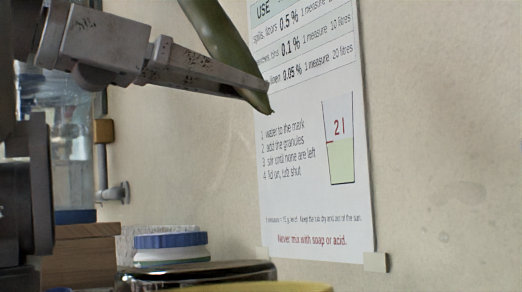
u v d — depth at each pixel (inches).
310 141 37.82
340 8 34.69
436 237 28.99
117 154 76.72
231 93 31.74
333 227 35.96
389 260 32.00
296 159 39.31
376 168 32.69
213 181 51.31
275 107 41.45
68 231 53.64
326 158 36.37
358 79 33.46
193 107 54.61
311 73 37.48
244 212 46.47
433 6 28.69
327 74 36.01
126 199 72.62
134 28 28.78
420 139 29.72
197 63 29.09
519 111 24.73
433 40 28.76
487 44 26.02
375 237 32.84
